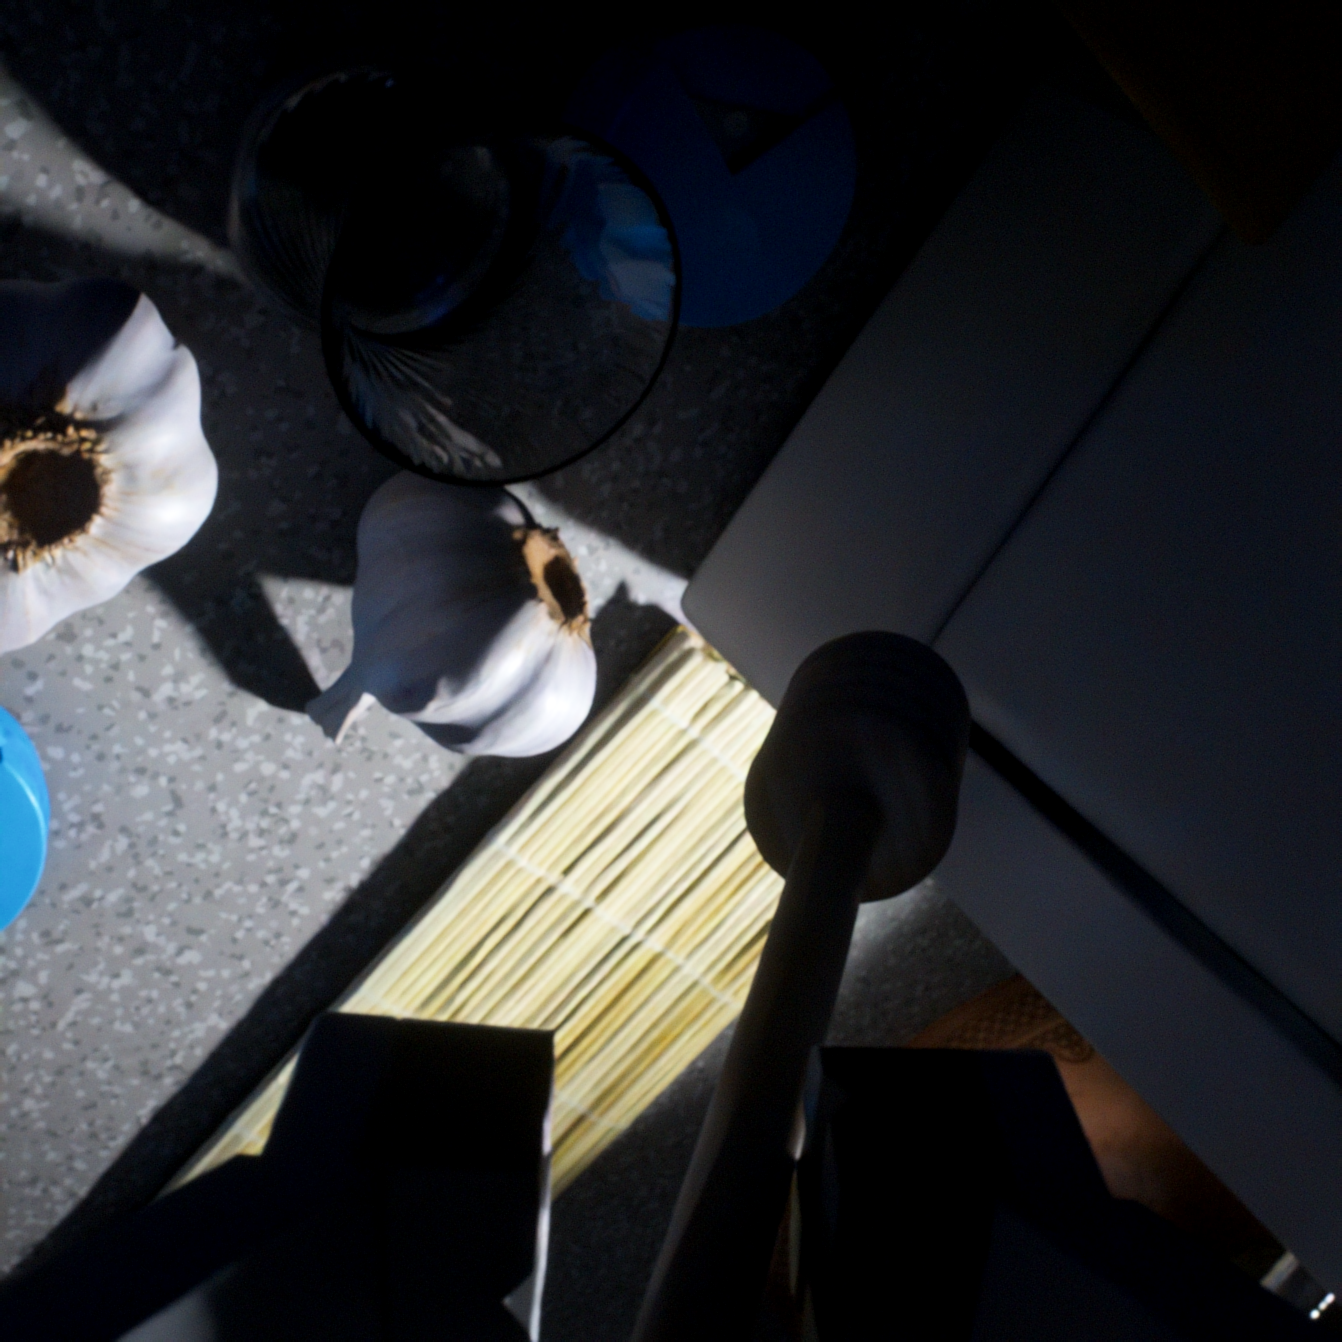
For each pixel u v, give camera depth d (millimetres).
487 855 386
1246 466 264
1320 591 245
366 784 372
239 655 340
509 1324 83
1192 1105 233
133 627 326
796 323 362
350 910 388
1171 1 205
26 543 231
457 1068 89
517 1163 81
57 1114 378
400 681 305
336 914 387
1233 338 275
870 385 341
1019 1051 94
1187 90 213
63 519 231
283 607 339
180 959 372
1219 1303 71
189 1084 392
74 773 336
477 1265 82
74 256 284
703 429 365
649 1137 483
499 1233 81
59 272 284
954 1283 82
